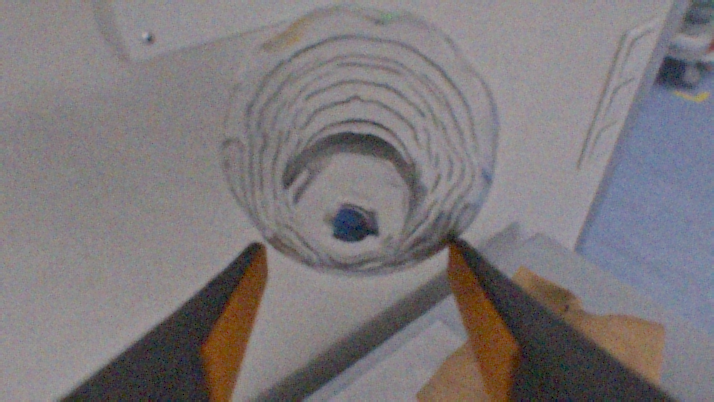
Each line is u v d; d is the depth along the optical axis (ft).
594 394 0.212
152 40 0.757
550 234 2.875
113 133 0.947
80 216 0.991
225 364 0.292
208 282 0.339
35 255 0.974
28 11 0.768
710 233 6.787
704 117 9.166
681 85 10.172
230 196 1.209
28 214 0.925
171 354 0.250
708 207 7.207
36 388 1.139
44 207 0.937
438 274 2.193
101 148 0.947
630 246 6.629
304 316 1.687
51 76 0.832
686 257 6.451
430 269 2.117
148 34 0.749
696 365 1.718
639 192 7.513
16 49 0.783
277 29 1.055
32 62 0.805
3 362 1.052
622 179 7.775
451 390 1.656
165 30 0.766
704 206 7.226
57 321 1.083
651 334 1.451
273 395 1.826
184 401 0.233
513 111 1.870
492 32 1.536
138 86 0.931
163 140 1.020
